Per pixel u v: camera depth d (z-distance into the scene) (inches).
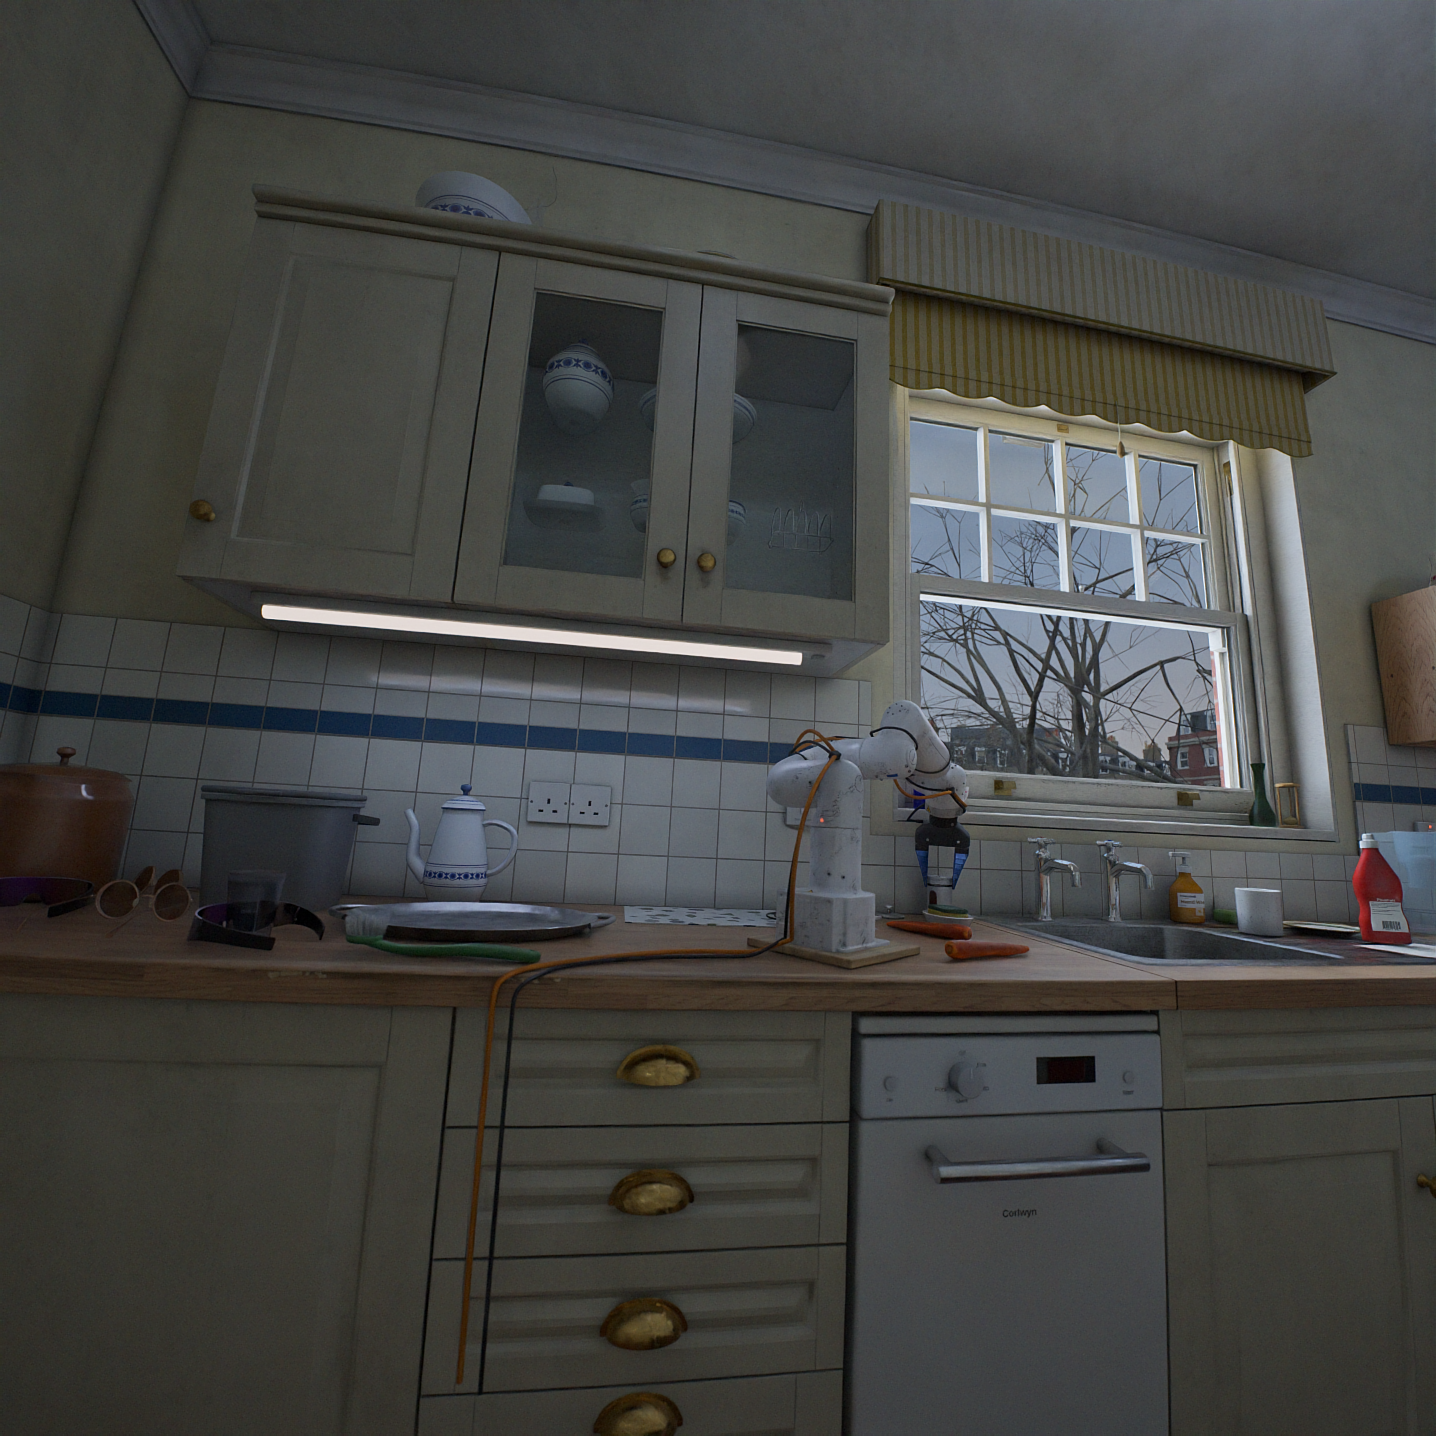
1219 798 69.30
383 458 43.41
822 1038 31.76
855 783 38.33
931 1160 30.59
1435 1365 33.88
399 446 43.71
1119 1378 30.81
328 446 42.95
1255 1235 33.54
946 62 56.74
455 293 46.15
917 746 45.59
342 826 43.41
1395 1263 34.80
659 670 56.58
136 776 48.77
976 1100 31.83
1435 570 68.14
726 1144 30.23
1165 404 69.21
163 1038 27.34
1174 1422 31.23
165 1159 26.64
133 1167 26.40
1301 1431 32.18
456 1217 27.98
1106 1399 30.55
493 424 44.97
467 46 57.25
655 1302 28.56
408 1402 26.50
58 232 47.21
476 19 55.12
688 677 56.89
